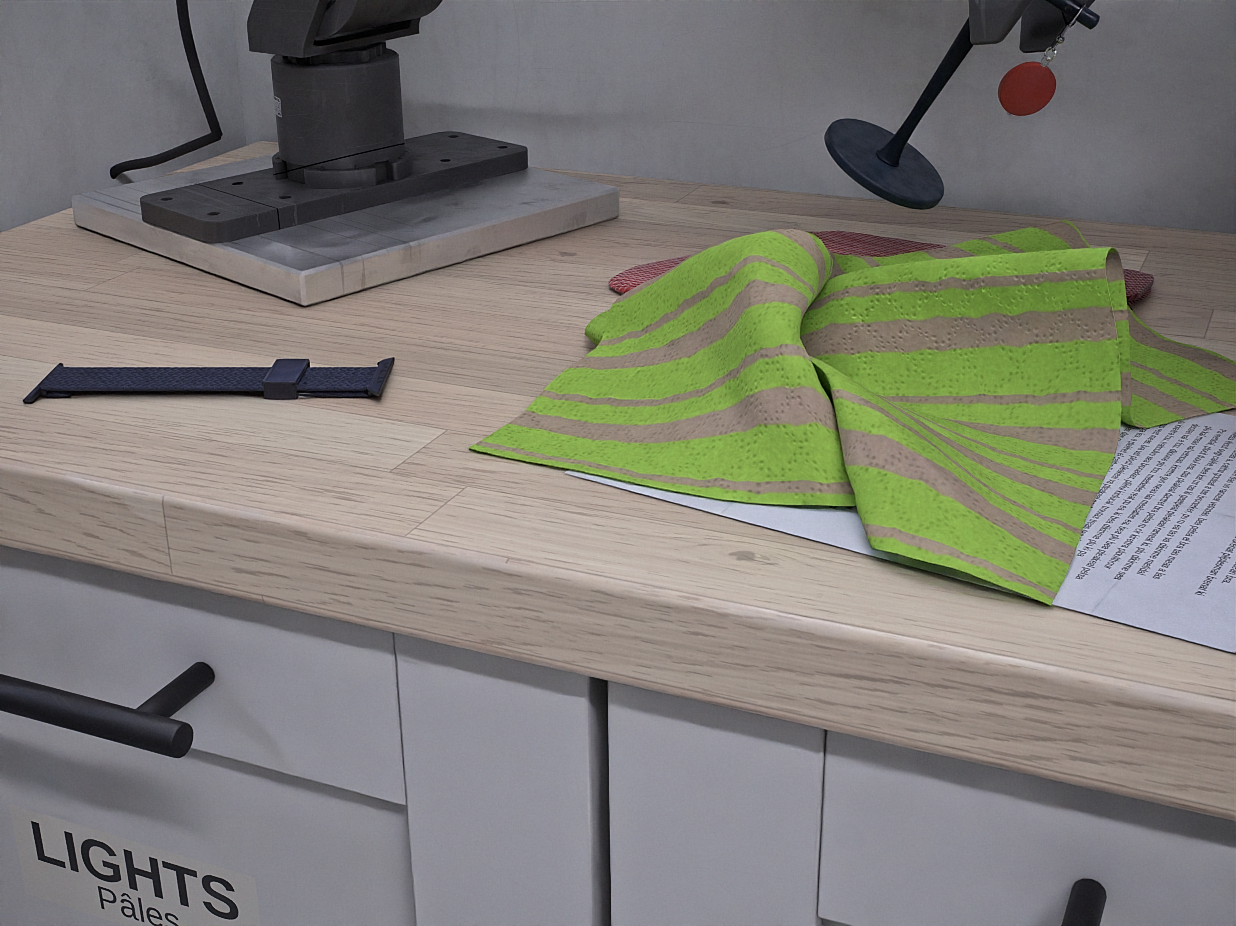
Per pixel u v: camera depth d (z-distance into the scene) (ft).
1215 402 1.932
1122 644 1.428
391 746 1.799
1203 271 2.426
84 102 2.954
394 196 2.644
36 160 2.866
